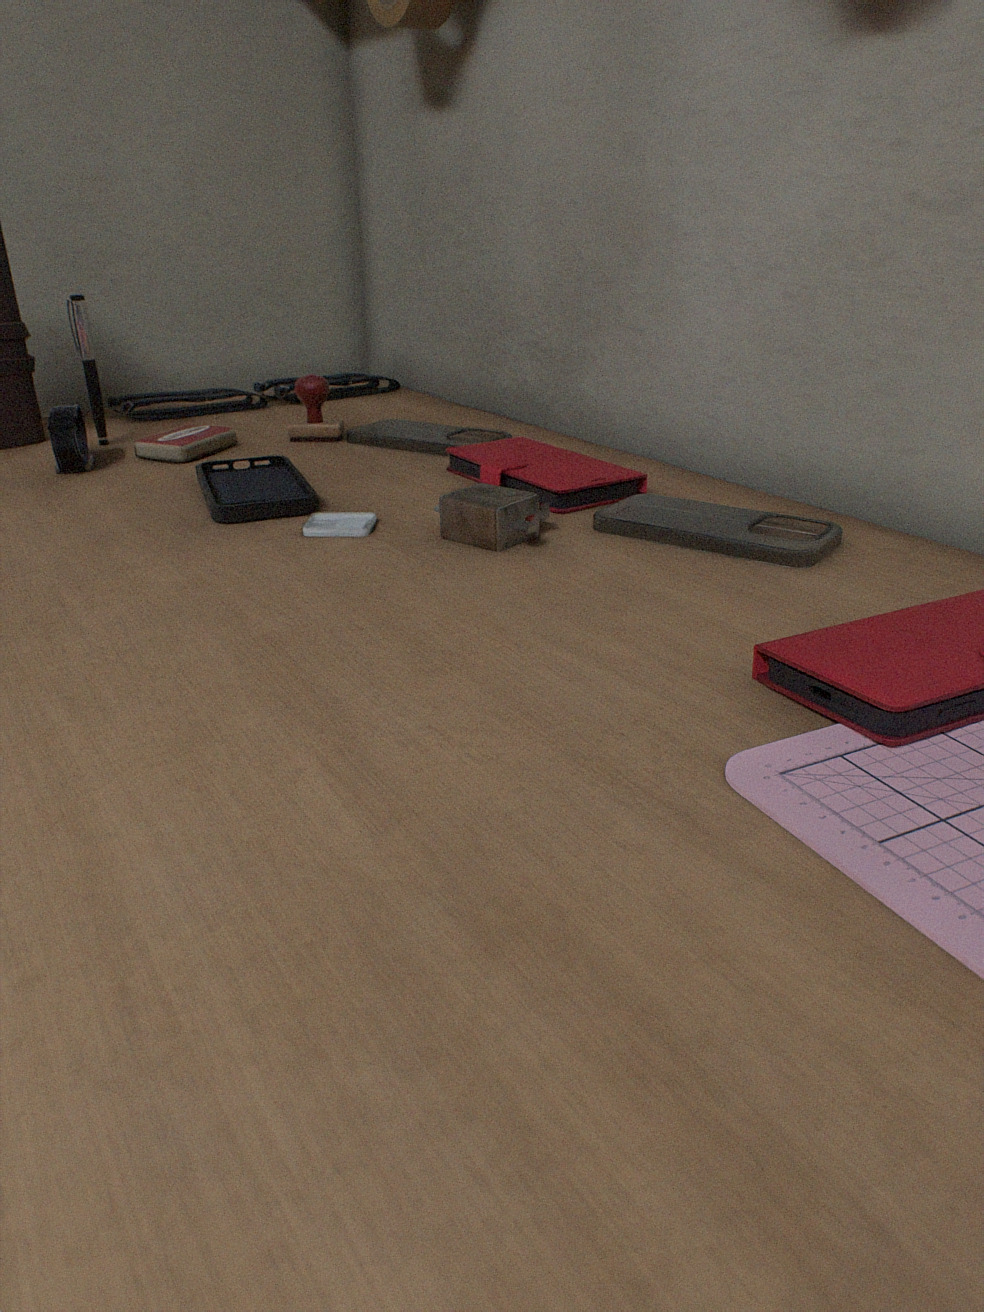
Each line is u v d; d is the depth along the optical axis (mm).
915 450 635
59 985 283
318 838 347
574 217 870
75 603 562
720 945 293
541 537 656
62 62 1005
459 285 1059
